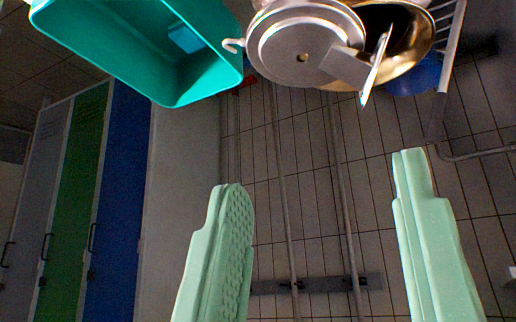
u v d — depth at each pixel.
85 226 1.541
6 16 1.584
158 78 0.442
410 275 0.107
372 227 1.417
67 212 1.639
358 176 1.512
